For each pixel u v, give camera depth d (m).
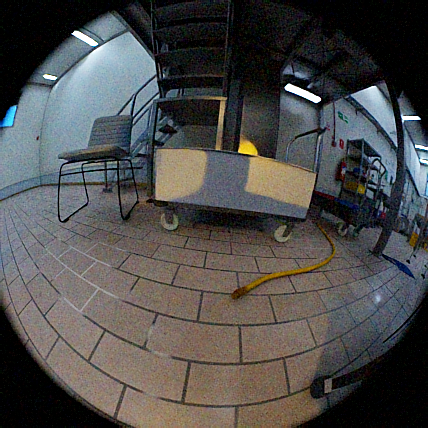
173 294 0.391
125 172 2.131
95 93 1.407
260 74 0.802
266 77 0.809
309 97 1.194
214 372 0.164
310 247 0.760
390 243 0.797
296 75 0.947
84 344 0.121
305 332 0.243
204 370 0.168
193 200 0.701
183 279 0.465
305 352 0.177
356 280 0.397
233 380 0.141
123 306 0.296
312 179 0.607
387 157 1.211
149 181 1.249
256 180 0.641
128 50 0.962
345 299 0.314
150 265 0.504
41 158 1.975
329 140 1.587
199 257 0.606
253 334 0.270
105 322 0.220
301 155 1.795
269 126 1.037
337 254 0.665
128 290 0.359
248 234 0.883
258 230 0.960
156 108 0.966
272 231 0.966
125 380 0.090
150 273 0.462
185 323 0.297
